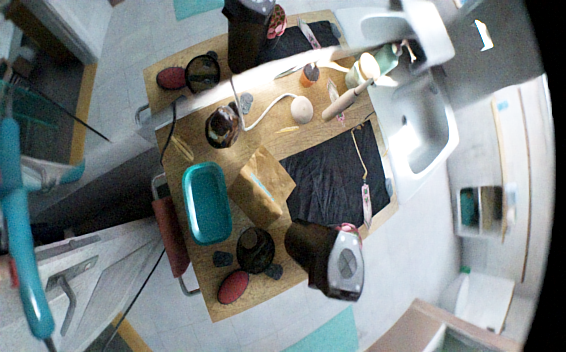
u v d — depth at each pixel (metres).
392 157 0.530
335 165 0.524
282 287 0.500
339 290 0.251
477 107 0.837
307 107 0.513
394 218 1.381
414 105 0.692
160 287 1.328
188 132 0.526
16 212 0.136
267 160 0.521
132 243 0.747
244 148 0.525
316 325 1.315
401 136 0.680
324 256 0.282
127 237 0.654
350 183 0.521
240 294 0.485
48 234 0.685
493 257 0.720
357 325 1.311
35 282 0.136
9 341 0.163
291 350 1.288
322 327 1.301
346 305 1.327
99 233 0.497
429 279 1.333
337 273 0.260
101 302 0.709
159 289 1.327
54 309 0.333
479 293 0.787
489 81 0.271
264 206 0.467
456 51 0.434
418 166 0.591
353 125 0.535
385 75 0.552
